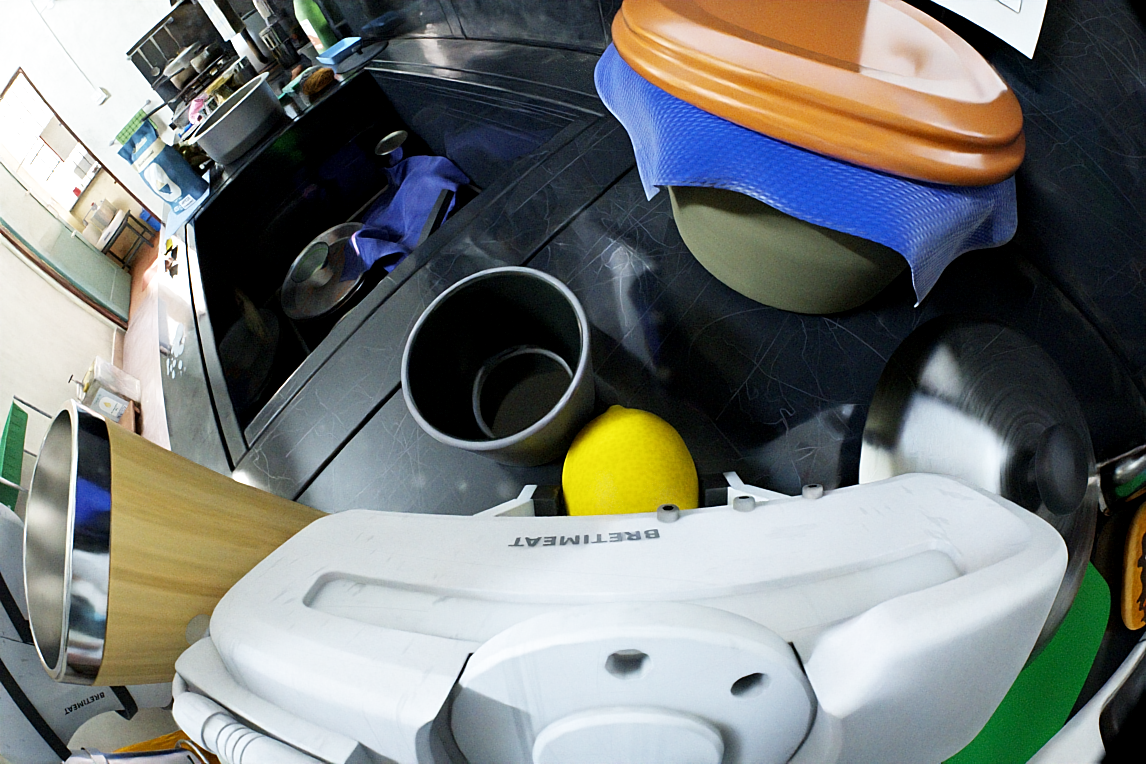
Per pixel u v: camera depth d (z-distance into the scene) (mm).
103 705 121
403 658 55
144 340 1919
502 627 67
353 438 229
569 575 80
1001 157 65
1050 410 97
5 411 735
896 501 77
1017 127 59
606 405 202
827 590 59
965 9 84
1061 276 135
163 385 319
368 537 102
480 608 74
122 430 77
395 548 95
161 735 584
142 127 387
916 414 134
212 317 350
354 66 586
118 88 1235
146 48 1228
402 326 258
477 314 195
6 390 781
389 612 72
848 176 90
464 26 475
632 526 97
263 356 413
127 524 59
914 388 140
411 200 630
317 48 709
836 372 177
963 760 55
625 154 283
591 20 340
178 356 331
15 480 554
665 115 124
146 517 66
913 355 150
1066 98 64
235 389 297
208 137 489
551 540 95
